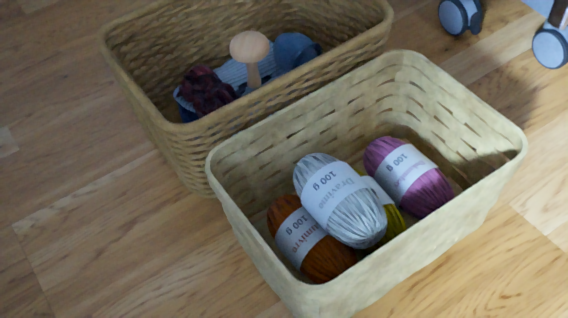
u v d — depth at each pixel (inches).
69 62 46.44
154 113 31.64
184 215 37.04
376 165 35.24
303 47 38.16
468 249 34.42
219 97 38.56
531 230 34.95
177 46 40.18
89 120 42.52
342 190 30.20
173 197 37.93
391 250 27.50
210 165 31.02
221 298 33.46
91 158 40.34
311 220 32.27
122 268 35.02
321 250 31.37
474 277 33.34
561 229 34.88
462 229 32.98
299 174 32.06
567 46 40.66
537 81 42.17
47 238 36.63
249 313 32.81
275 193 36.48
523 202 36.14
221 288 33.83
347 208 29.89
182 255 35.30
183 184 37.99
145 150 40.49
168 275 34.55
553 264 33.56
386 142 35.94
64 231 36.87
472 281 33.20
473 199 29.47
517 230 35.00
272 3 42.67
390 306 32.58
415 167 34.02
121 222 37.01
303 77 33.63
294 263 32.41
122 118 42.45
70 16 49.95
